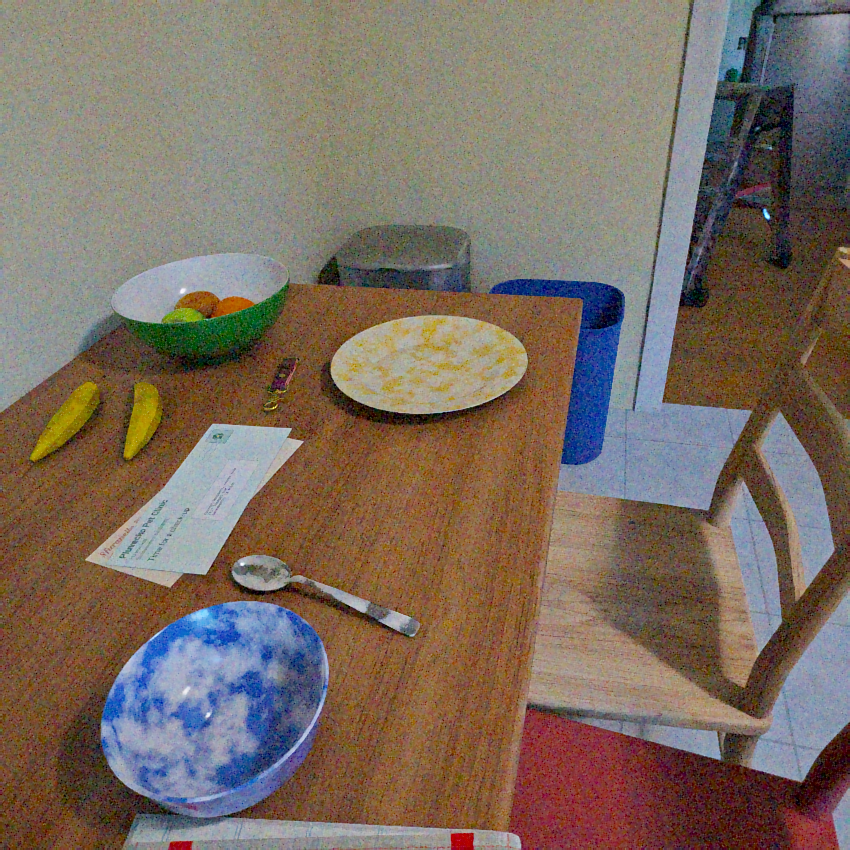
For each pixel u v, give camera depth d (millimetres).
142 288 1016
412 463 757
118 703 458
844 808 1131
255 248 1553
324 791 460
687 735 1250
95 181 1051
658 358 2003
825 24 3506
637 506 1115
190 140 1276
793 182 3977
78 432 846
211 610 512
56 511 721
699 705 818
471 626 568
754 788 734
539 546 640
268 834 437
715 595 954
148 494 737
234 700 515
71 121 993
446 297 1124
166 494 732
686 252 1813
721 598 949
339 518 688
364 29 1715
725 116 5664
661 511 1102
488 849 422
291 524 684
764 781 740
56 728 510
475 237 1951
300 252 1786
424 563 630
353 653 552
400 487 723
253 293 1066
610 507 1116
